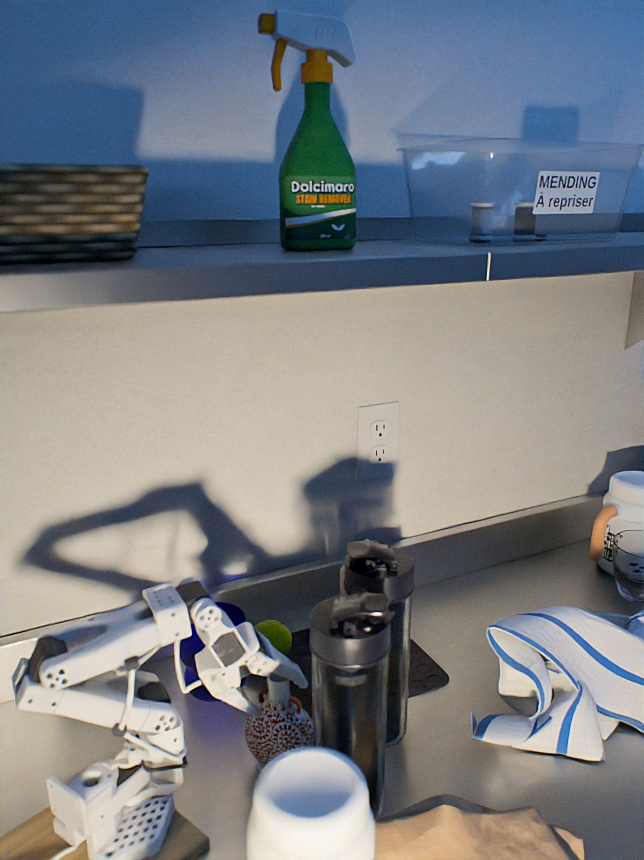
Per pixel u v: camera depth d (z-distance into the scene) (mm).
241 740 827
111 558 930
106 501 907
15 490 852
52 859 655
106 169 598
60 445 862
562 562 1231
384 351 1034
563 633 864
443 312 1063
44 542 885
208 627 656
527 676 798
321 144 730
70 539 899
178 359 899
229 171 865
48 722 857
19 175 572
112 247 629
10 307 540
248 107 854
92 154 792
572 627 873
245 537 1013
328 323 981
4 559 868
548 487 1267
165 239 836
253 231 882
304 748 592
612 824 713
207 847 687
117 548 930
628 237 996
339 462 1051
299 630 1039
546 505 1263
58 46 749
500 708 877
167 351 890
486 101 999
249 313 925
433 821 665
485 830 674
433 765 789
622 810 729
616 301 1218
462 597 1123
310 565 1058
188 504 959
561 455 1259
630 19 1072
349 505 1080
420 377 1076
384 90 926
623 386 1284
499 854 649
